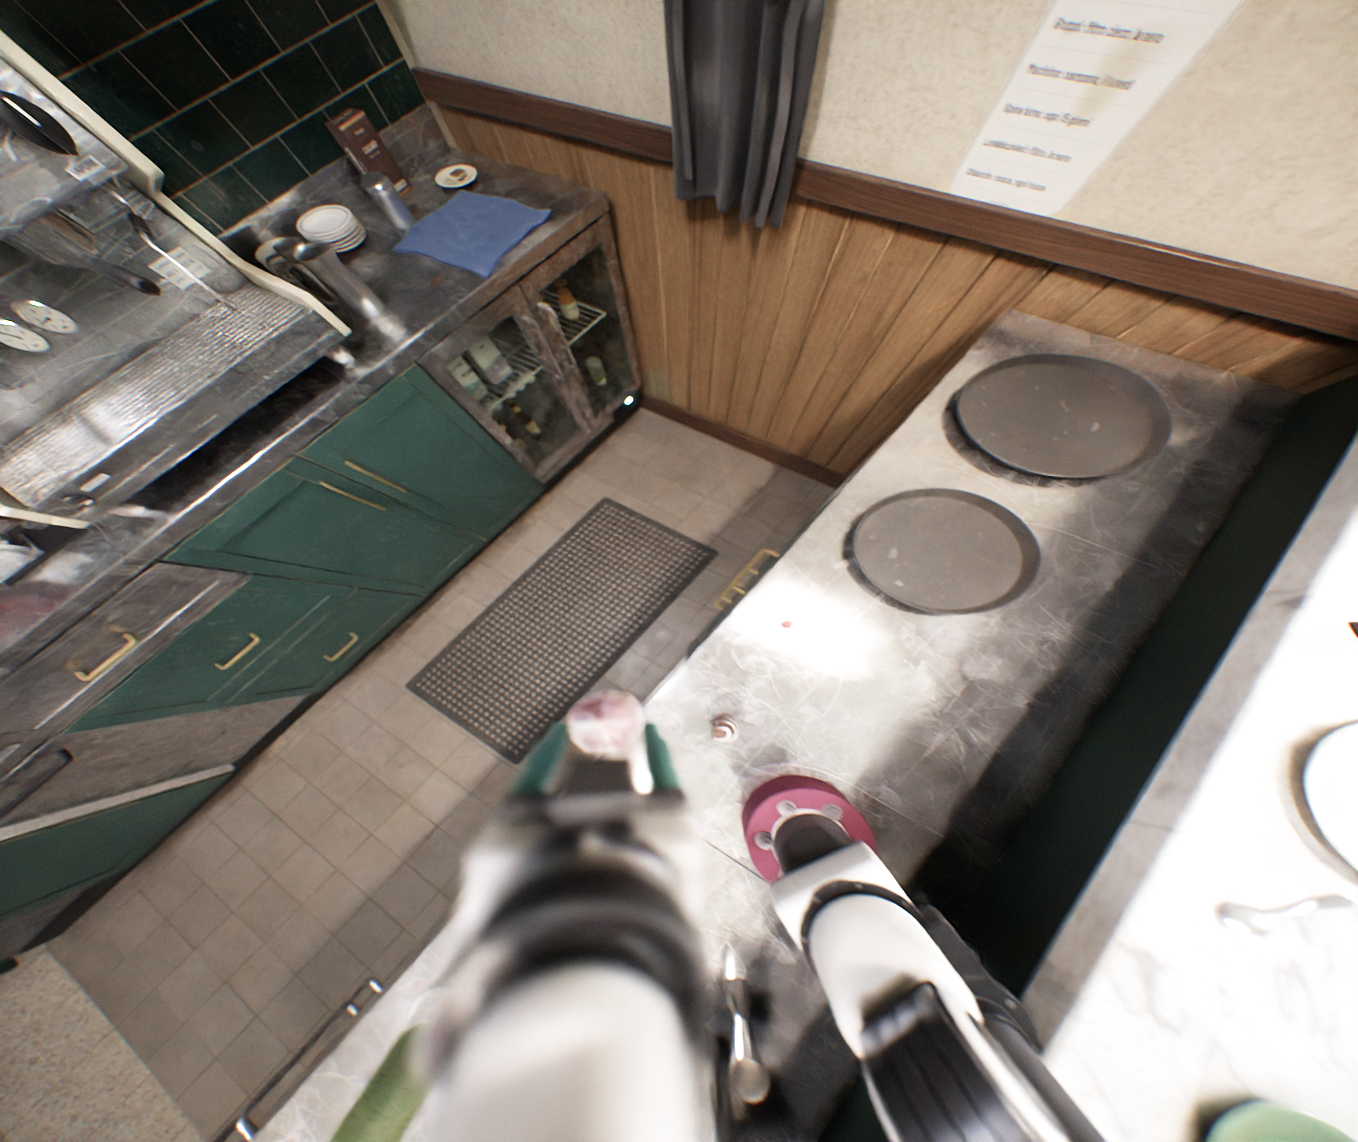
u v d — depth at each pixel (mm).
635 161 799
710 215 823
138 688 853
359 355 773
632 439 1714
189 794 1219
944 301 750
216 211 777
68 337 575
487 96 814
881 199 644
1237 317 574
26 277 518
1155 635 504
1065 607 530
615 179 856
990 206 590
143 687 860
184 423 621
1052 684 503
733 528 1551
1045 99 484
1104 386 622
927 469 606
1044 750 481
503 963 83
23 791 854
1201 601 489
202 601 826
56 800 928
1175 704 428
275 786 1388
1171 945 272
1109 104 465
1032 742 485
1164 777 322
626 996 72
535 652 1454
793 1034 420
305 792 1374
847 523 590
